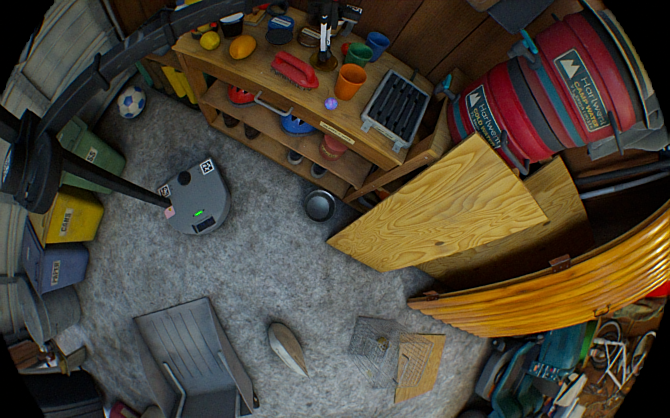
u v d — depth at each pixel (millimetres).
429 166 588
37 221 436
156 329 1028
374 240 1056
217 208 1057
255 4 259
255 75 609
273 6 650
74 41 333
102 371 821
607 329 1199
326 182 1297
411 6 489
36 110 312
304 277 1274
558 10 156
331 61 650
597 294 455
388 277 1381
